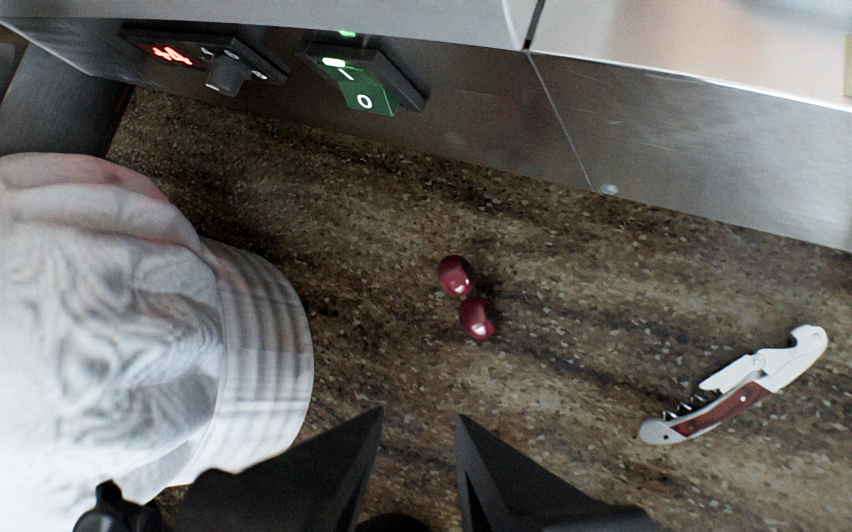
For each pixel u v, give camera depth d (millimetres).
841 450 224
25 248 204
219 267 340
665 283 302
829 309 251
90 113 662
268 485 73
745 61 121
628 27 138
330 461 98
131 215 270
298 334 373
